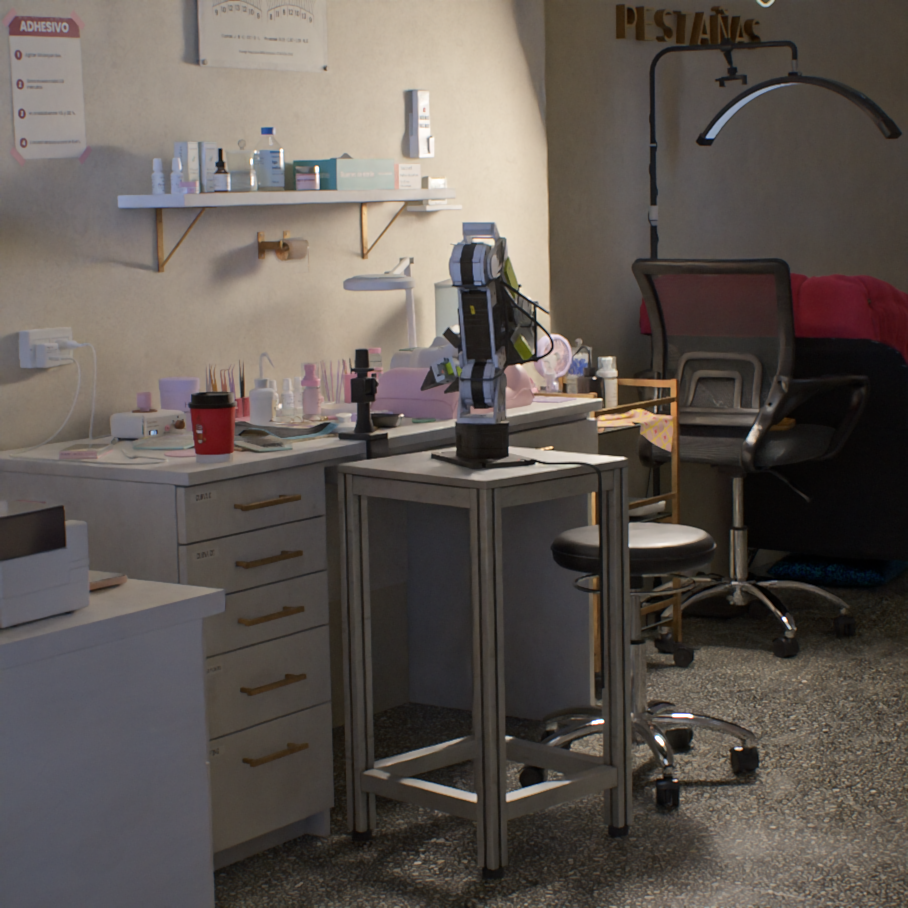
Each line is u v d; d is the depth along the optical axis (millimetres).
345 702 4189
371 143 5106
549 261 5989
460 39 5381
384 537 5212
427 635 5287
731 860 4039
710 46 6235
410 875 3992
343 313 5051
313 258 4950
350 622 4156
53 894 2259
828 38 7351
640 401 5910
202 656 2432
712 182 6732
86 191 4348
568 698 5074
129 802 2346
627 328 6353
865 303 5860
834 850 4086
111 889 2330
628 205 6323
